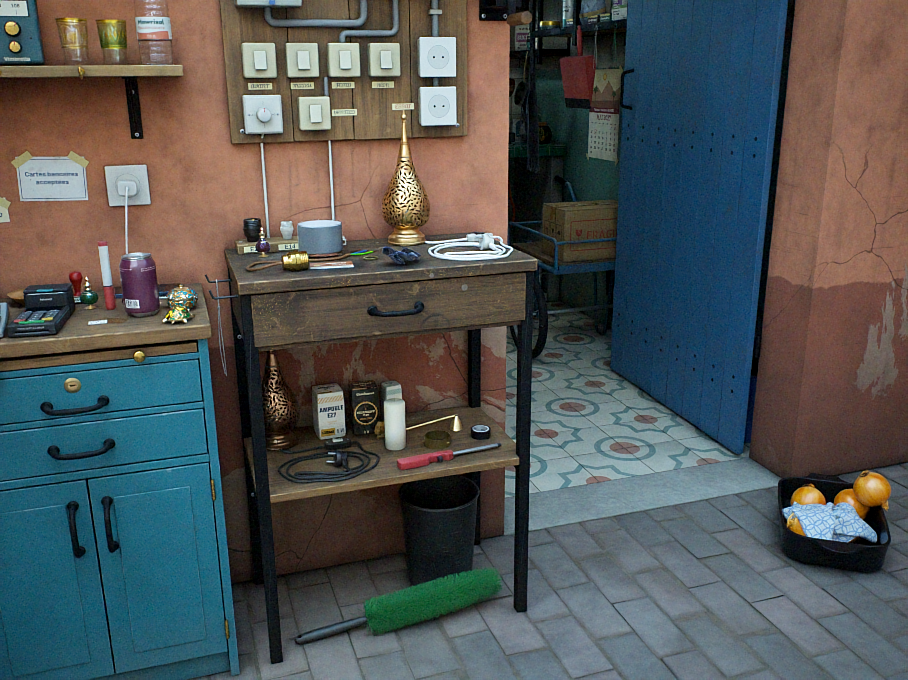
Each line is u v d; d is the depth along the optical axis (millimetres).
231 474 2066
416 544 2065
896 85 2355
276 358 1923
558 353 3898
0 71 1537
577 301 4598
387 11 1864
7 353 1484
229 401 2014
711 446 2907
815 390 2570
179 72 1630
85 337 1517
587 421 3129
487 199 2075
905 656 1856
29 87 1706
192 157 1838
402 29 1884
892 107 2371
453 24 1916
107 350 1552
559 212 3583
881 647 1883
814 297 2471
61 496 1594
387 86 1908
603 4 3744
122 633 1708
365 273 1661
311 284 1633
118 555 1660
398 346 2109
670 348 3161
